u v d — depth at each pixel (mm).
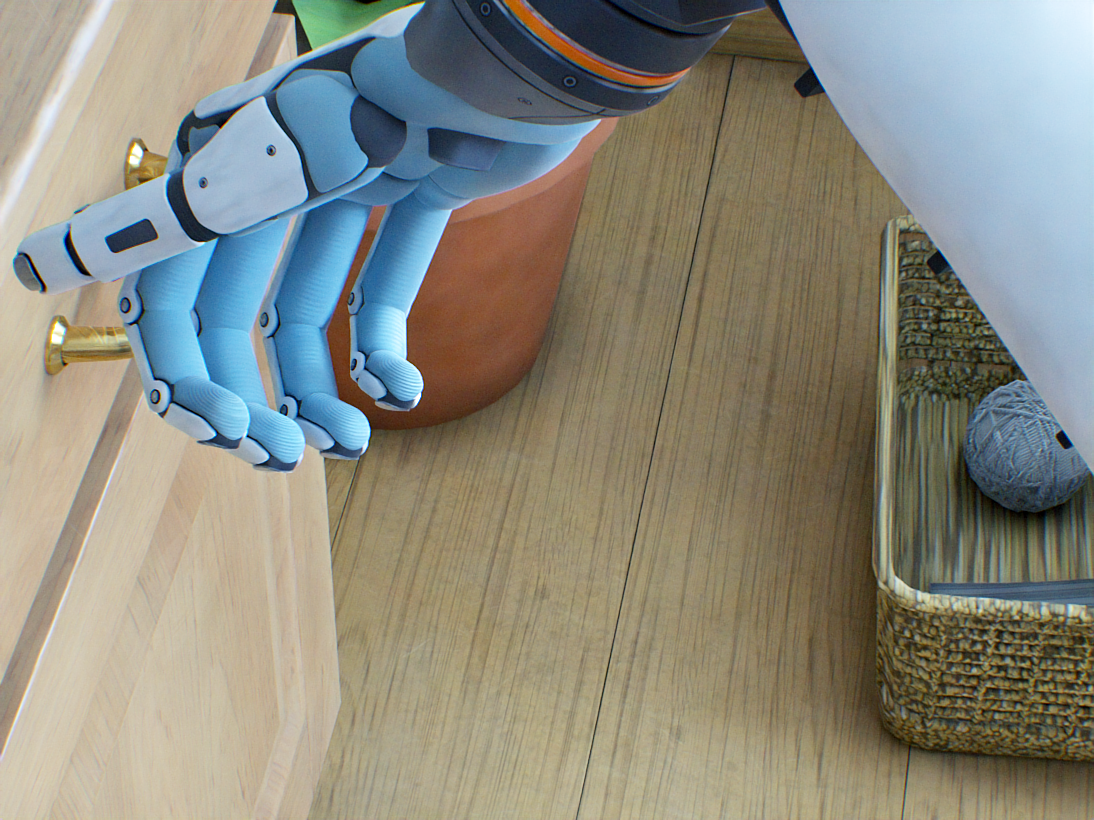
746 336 2019
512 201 1769
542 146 672
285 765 1510
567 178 1828
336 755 1745
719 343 2013
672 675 1795
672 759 1747
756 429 1952
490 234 1804
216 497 1275
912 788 1733
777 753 1752
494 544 1872
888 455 1722
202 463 1250
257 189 653
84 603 1077
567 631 1819
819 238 2095
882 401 1756
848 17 555
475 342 1891
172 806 1262
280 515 1427
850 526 1889
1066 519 1885
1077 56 539
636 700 1780
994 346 1934
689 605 1837
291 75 660
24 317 958
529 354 1968
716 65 2241
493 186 691
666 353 2004
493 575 1853
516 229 1819
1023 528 1879
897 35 549
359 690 1782
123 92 1043
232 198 656
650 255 2078
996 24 542
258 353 1348
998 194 546
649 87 624
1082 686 1687
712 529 1885
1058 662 1674
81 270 693
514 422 1953
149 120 1083
